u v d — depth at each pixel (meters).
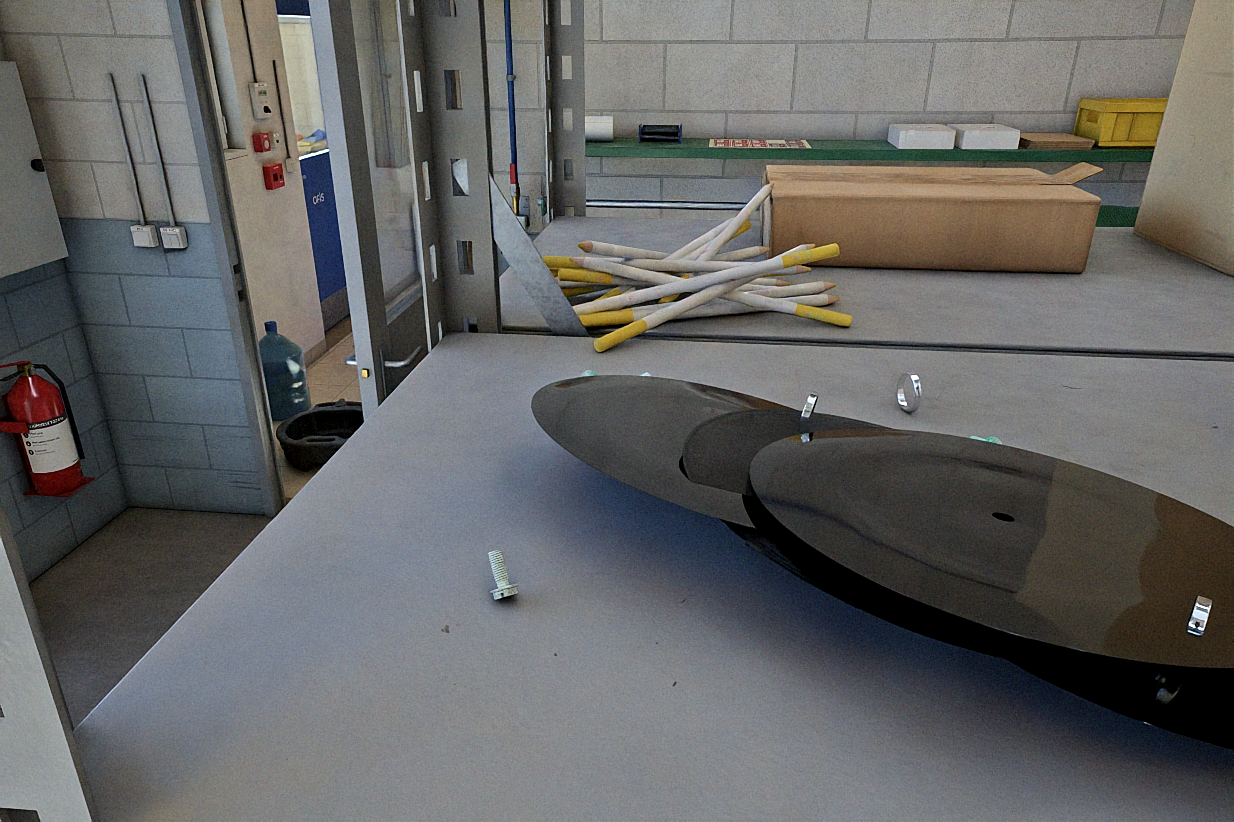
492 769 0.228
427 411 0.445
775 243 0.721
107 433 3.464
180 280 3.168
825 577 0.257
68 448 3.034
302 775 0.227
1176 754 0.235
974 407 0.450
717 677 0.260
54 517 3.212
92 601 3.014
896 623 0.242
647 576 0.309
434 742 0.237
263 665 0.266
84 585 3.101
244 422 3.380
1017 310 0.609
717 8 2.594
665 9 2.612
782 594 0.299
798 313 0.575
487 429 0.424
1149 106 2.359
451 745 0.236
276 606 0.293
